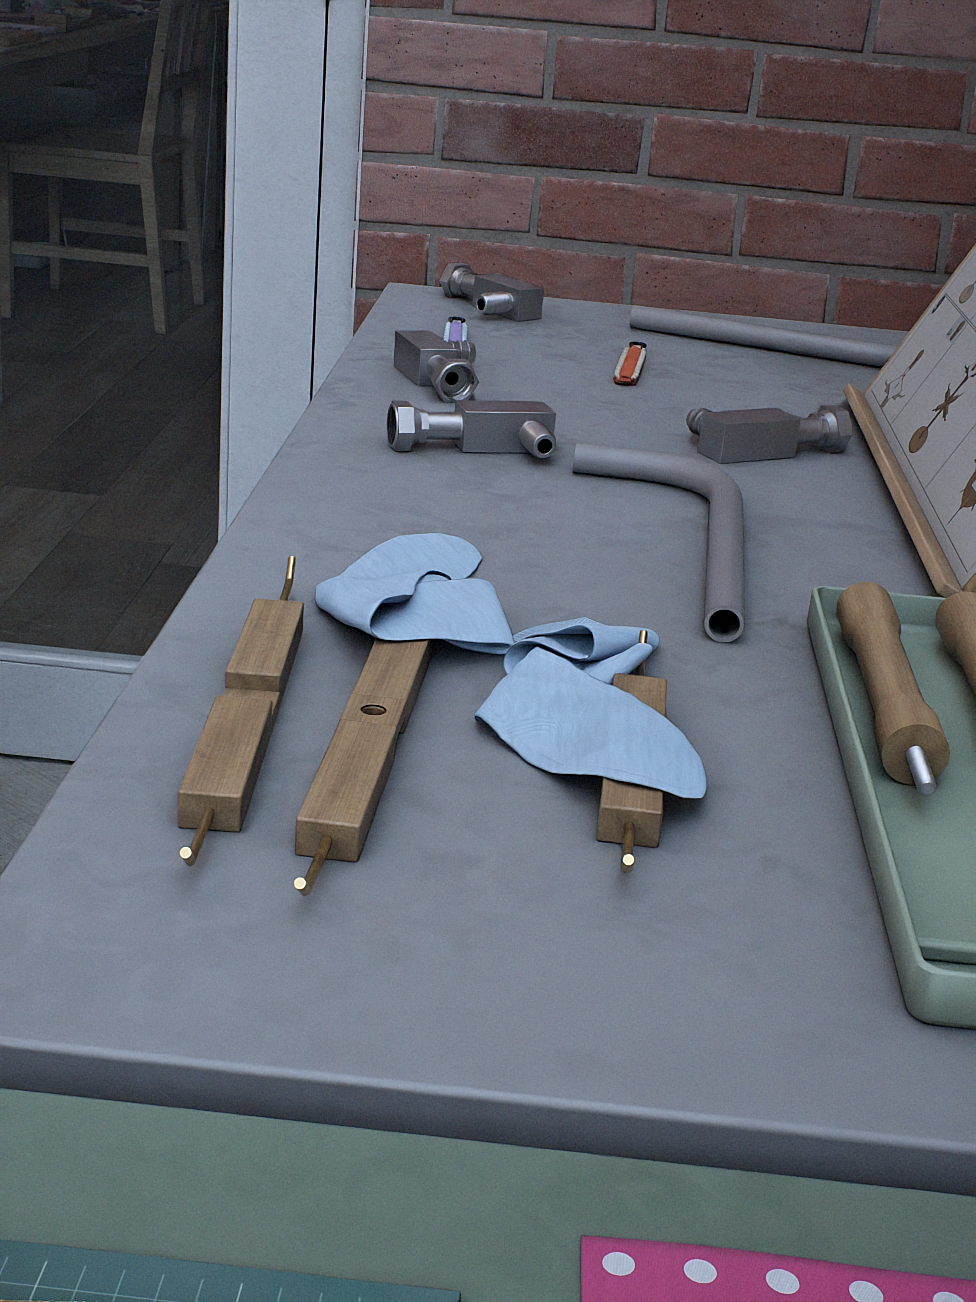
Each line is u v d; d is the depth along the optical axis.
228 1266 0.447
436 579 0.864
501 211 1.947
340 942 0.595
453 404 1.249
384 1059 0.537
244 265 2.049
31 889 0.610
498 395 1.282
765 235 1.935
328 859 0.645
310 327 2.072
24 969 0.565
